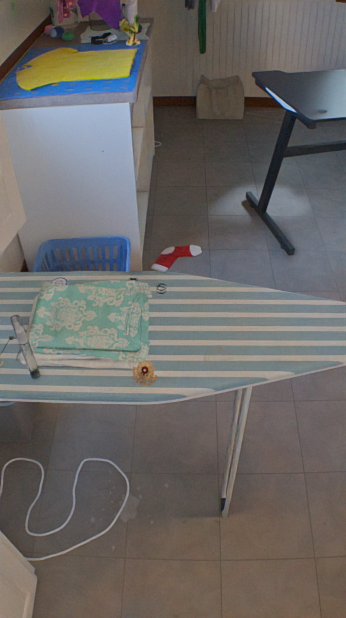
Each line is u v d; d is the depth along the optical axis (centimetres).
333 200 279.6
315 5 311.4
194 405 186.8
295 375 88.7
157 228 262.9
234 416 125.3
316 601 135.9
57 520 156.4
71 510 158.9
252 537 151.2
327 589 138.2
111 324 92.9
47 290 97.1
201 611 135.8
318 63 343.9
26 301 100.2
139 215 256.1
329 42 330.9
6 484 165.3
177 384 85.2
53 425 181.8
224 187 289.7
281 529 152.6
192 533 152.9
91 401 85.7
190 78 358.7
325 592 137.6
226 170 303.5
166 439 177.1
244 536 151.6
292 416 182.0
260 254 246.3
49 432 179.8
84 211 212.1
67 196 206.5
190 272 238.1
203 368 87.5
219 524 154.7
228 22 325.1
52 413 185.5
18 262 227.3
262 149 322.7
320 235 256.5
